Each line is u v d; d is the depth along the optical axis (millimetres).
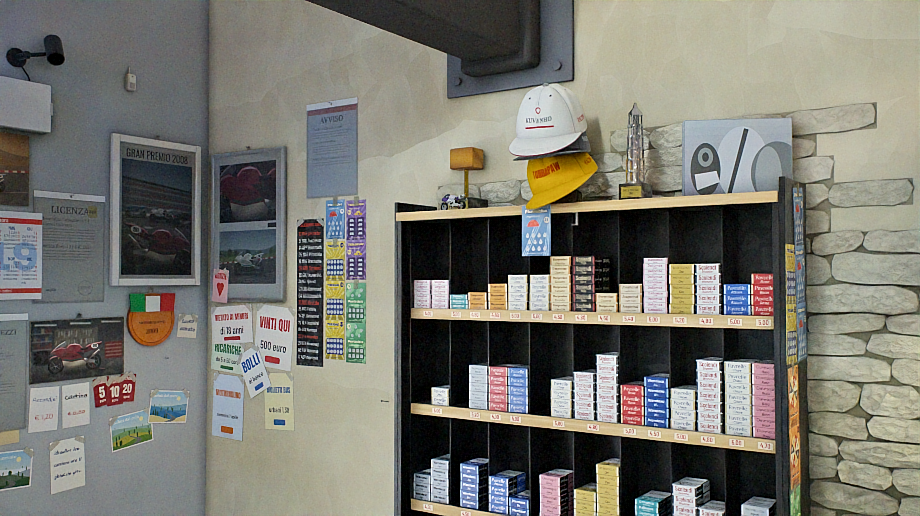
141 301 2760
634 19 2123
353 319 2614
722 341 1963
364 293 2592
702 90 2023
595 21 2182
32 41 2502
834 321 1838
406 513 2311
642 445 2065
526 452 2244
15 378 2442
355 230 2617
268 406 2812
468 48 2164
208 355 2983
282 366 2780
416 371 2335
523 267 2260
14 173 2446
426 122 2475
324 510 2666
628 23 2131
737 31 1981
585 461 2102
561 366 2191
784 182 1743
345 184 2642
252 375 2854
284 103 2800
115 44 2718
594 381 2023
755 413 1814
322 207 2697
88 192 2634
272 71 2834
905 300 1767
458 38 2075
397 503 2280
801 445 1816
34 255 2490
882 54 1812
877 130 1814
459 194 2398
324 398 2676
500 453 2231
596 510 2017
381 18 1918
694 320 1880
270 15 2844
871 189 1813
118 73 2725
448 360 2389
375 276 2571
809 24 1894
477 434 2330
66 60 2585
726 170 1877
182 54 2924
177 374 2886
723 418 1859
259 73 2869
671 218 1945
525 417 2113
